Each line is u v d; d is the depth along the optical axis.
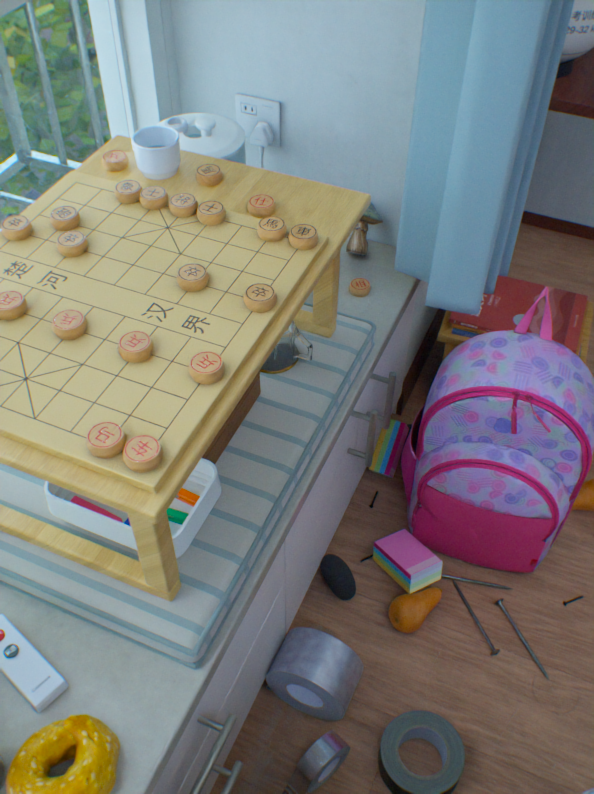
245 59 1.335
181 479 0.751
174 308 0.897
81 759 0.806
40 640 0.933
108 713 0.874
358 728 1.308
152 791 0.895
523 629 1.431
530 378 1.250
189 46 1.361
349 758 1.275
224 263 0.954
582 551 1.544
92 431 0.752
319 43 1.262
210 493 0.965
